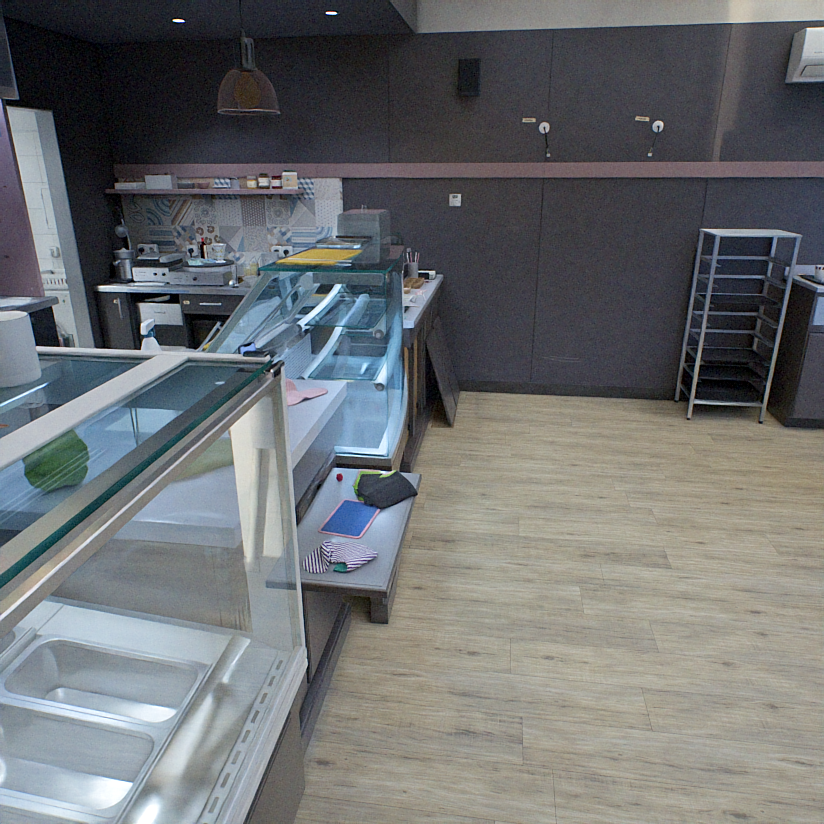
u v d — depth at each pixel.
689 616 2.622
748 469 3.897
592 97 4.405
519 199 4.704
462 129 4.594
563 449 4.181
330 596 2.311
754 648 2.446
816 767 1.961
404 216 4.865
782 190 4.436
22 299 3.527
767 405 4.839
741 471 3.871
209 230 5.112
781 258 4.588
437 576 2.884
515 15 4.301
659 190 4.548
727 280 4.692
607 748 2.027
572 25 4.274
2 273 3.585
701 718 2.136
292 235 5.030
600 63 4.328
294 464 1.697
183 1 3.570
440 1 4.336
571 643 2.475
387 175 4.762
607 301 4.868
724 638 2.499
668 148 4.447
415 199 4.810
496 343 5.106
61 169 4.456
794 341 4.421
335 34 4.459
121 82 4.821
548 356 5.082
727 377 4.618
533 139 4.550
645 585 2.817
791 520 3.333
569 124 4.484
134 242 5.238
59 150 4.422
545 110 4.475
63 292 4.868
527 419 4.682
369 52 4.507
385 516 1.827
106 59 4.779
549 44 4.332
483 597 2.742
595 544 3.125
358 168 4.774
